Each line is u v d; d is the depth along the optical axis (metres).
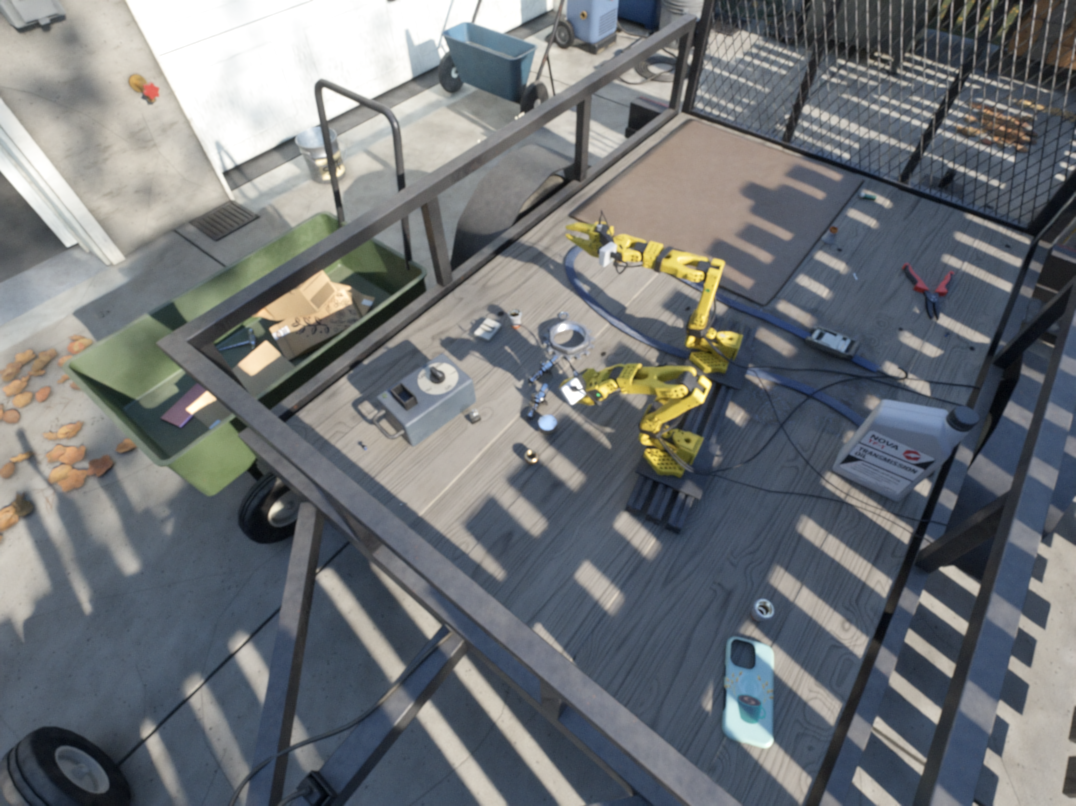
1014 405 1.174
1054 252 1.591
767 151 1.880
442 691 1.359
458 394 1.181
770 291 1.472
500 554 1.047
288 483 1.169
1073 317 0.999
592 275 1.514
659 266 1.121
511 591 1.007
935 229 1.642
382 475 1.144
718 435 1.207
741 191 1.744
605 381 1.025
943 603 1.491
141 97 2.098
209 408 1.391
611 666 0.935
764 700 0.893
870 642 0.958
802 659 0.940
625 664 0.937
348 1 2.731
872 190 1.756
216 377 0.906
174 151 2.277
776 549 1.056
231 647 1.416
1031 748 1.295
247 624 1.450
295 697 0.974
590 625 0.971
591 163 2.752
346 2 2.726
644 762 0.596
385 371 1.312
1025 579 0.716
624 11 3.709
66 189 2.031
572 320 1.410
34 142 1.897
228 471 1.363
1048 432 0.851
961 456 1.167
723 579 1.022
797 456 1.178
